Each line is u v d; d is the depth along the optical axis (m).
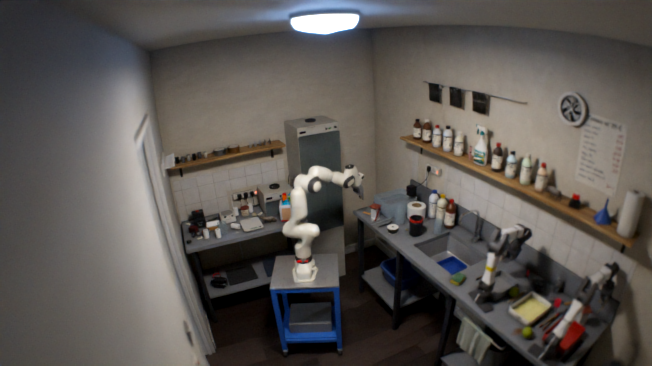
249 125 3.128
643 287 1.249
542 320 1.648
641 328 1.238
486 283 1.835
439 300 3.073
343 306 3.260
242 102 3.027
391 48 3.044
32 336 0.204
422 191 3.113
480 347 1.747
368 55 3.351
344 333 2.928
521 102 1.868
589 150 1.529
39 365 0.196
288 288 2.397
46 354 0.217
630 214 1.225
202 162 2.866
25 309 0.209
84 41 0.547
